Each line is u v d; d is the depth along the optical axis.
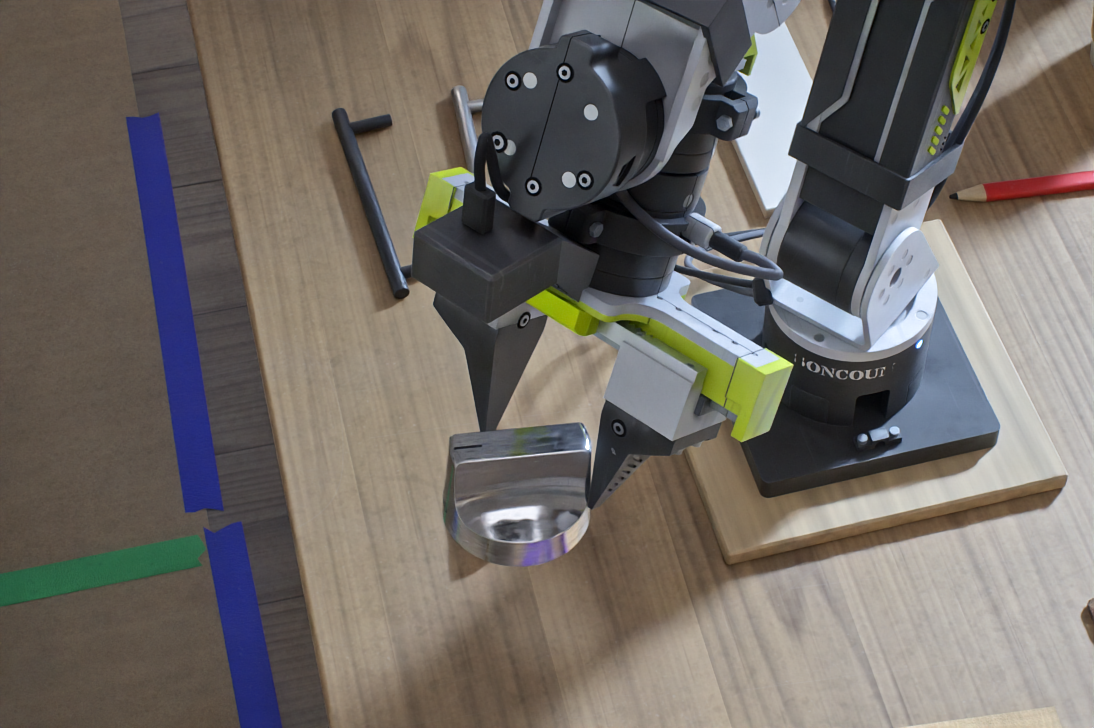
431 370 1.377
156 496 2.231
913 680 1.245
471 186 0.884
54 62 2.595
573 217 0.931
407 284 1.419
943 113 1.165
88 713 2.087
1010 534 1.303
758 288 1.277
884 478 1.312
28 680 2.108
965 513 1.312
